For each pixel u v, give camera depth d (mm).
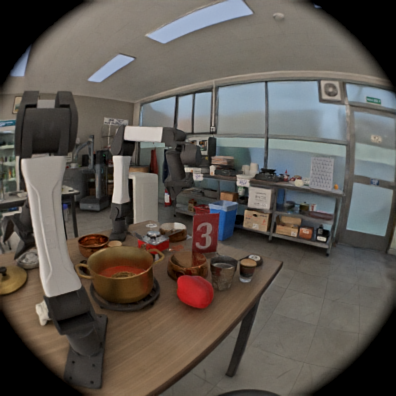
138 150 5364
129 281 392
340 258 2123
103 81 3407
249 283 547
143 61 2727
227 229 2860
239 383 723
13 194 1445
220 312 424
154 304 440
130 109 5256
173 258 591
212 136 3858
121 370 232
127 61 2613
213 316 410
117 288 384
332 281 1648
